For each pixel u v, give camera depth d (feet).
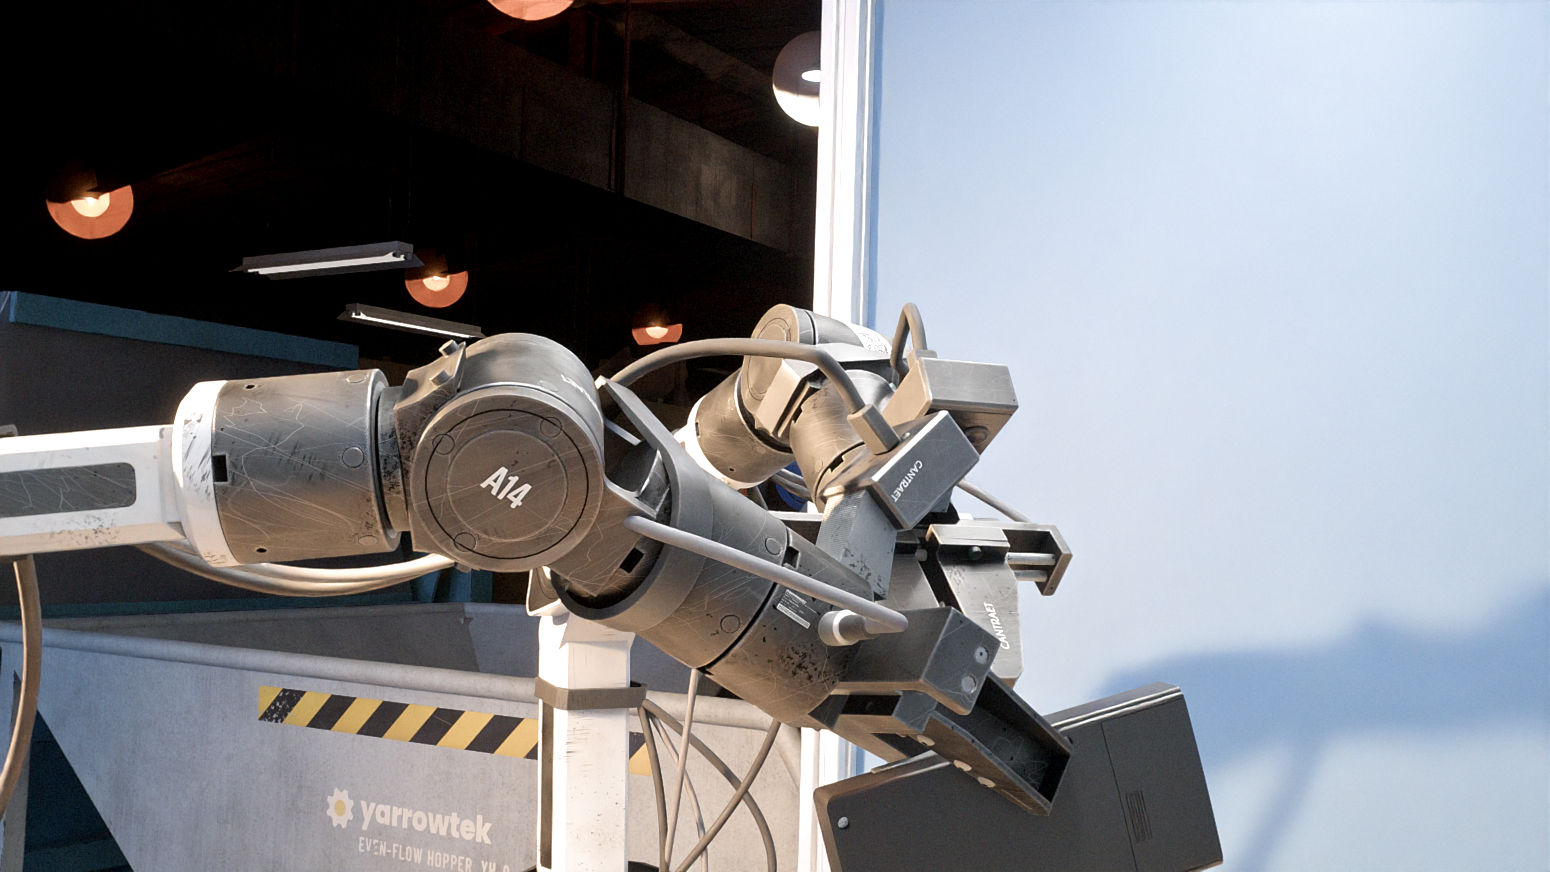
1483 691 3.670
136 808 7.255
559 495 1.427
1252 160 4.041
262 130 53.614
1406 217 3.839
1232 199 4.060
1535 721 3.610
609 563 1.468
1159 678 4.059
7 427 1.537
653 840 5.617
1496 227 3.734
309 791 6.623
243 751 6.875
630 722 5.715
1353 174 3.911
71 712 7.589
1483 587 3.687
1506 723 3.640
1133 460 4.139
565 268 45.074
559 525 1.441
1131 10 4.239
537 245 72.096
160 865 7.128
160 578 9.969
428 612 10.814
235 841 6.858
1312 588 3.883
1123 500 4.144
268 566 1.729
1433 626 3.736
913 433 1.681
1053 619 4.217
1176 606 4.051
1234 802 3.938
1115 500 4.155
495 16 47.363
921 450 1.658
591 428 1.448
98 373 9.585
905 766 1.693
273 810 6.738
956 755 1.601
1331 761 3.829
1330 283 3.918
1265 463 3.965
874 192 4.596
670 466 1.496
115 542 1.422
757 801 5.387
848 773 4.439
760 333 2.423
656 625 1.516
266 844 6.746
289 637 9.555
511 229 73.540
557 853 3.021
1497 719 3.650
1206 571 4.019
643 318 93.785
